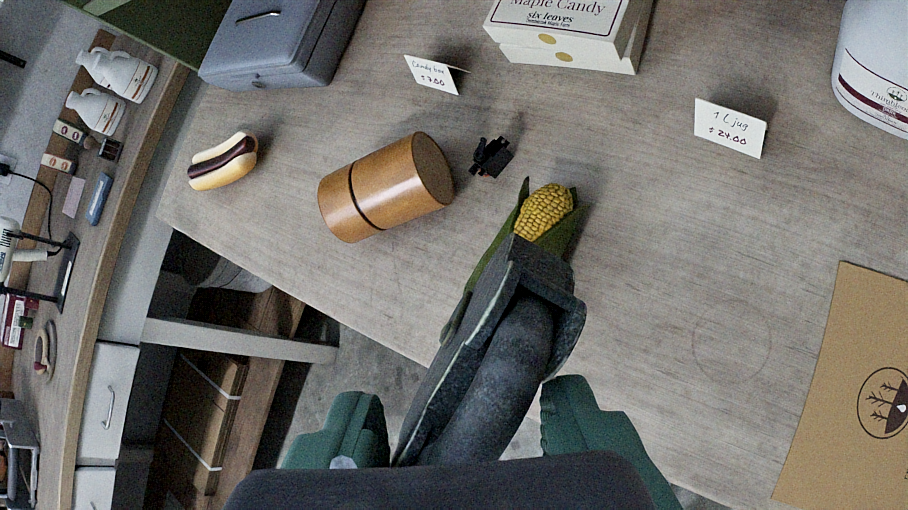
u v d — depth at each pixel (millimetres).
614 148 435
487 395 104
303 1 581
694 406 365
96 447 1022
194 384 1673
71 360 950
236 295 1702
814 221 338
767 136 366
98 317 954
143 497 1913
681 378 375
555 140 465
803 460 310
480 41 530
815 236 336
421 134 477
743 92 381
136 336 1078
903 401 274
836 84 318
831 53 339
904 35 212
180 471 1733
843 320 313
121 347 1033
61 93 1209
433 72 521
